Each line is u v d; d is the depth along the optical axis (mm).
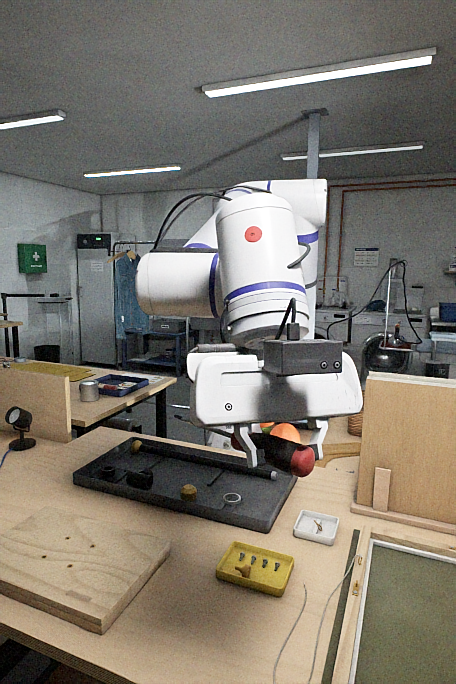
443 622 662
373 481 958
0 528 892
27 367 2430
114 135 3471
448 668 587
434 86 2467
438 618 670
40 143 3725
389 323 4341
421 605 695
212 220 875
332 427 1691
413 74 2316
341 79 2388
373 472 958
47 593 680
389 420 945
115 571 730
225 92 2467
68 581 706
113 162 4393
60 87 2536
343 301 4890
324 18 1802
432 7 1718
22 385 1455
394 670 583
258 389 477
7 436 1468
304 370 418
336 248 5238
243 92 2581
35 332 5493
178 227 6019
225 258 519
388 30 1888
